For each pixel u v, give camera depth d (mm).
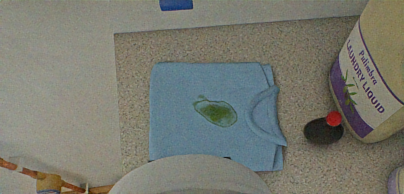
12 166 699
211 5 380
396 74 266
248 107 368
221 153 341
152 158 323
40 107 537
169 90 354
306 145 373
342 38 428
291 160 365
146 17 380
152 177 76
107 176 1031
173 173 76
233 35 411
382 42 267
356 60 315
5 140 637
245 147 349
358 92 329
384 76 279
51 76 459
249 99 372
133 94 369
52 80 469
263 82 378
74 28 376
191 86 362
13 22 351
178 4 289
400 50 249
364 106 327
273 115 372
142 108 365
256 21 423
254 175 95
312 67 408
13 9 335
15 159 719
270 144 356
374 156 378
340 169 368
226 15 401
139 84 374
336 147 376
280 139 359
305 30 426
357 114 346
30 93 491
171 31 402
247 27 417
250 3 388
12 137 629
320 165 367
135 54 386
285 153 367
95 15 363
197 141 344
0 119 552
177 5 289
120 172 1012
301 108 388
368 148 380
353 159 373
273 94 378
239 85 371
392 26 250
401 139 389
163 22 393
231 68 372
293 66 406
